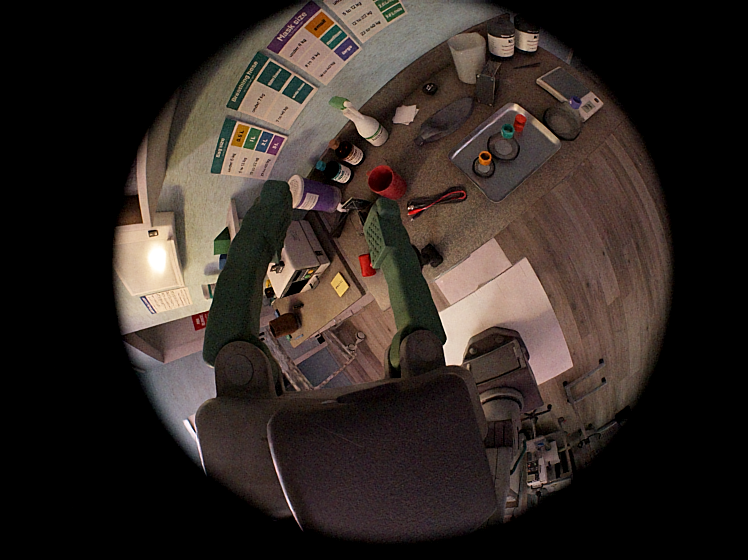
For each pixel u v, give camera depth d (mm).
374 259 97
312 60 186
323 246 690
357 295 639
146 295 218
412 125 436
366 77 305
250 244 54
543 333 391
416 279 83
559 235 894
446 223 447
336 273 674
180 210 240
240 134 244
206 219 346
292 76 200
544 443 576
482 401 277
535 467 397
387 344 1734
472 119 353
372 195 538
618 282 623
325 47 167
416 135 438
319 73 230
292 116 304
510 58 210
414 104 416
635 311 494
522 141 304
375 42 200
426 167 445
